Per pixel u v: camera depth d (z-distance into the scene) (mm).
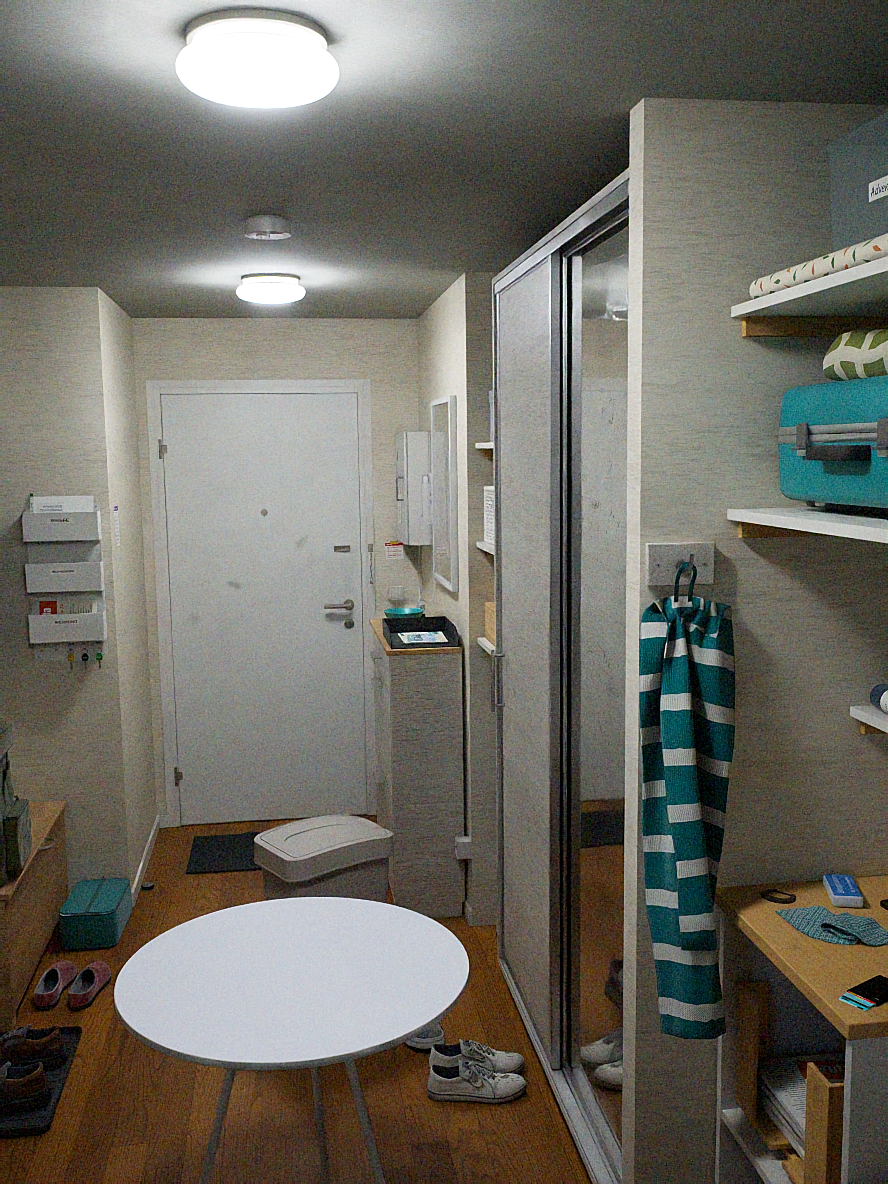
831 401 1792
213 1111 3001
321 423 5150
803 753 2152
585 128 2130
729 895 2119
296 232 3098
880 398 1645
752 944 2152
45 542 4135
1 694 4185
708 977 1986
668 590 2069
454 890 4210
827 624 2124
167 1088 3113
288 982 2151
